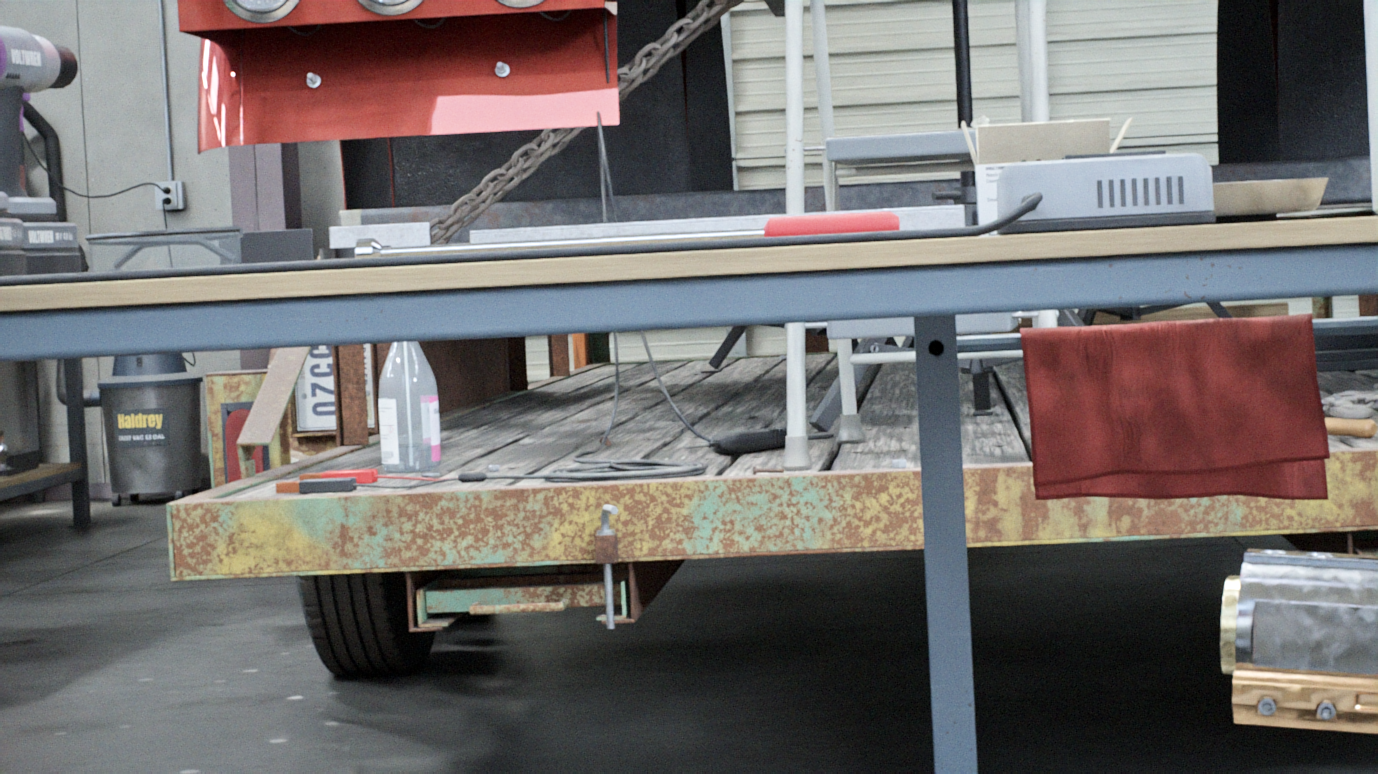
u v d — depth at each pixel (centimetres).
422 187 583.8
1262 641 333.9
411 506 387.6
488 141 581.2
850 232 229.3
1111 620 609.2
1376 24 229.4
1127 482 278.0
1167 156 228.7
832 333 403.0
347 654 572.1
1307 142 568.9
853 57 1092.6
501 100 455.9
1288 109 568.2
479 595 392.0
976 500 381.3
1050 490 278.8
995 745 463.7
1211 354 274.8
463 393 636.0
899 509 382.2
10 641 671.7
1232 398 274.5
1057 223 228.8
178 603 734.5
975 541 381.5
